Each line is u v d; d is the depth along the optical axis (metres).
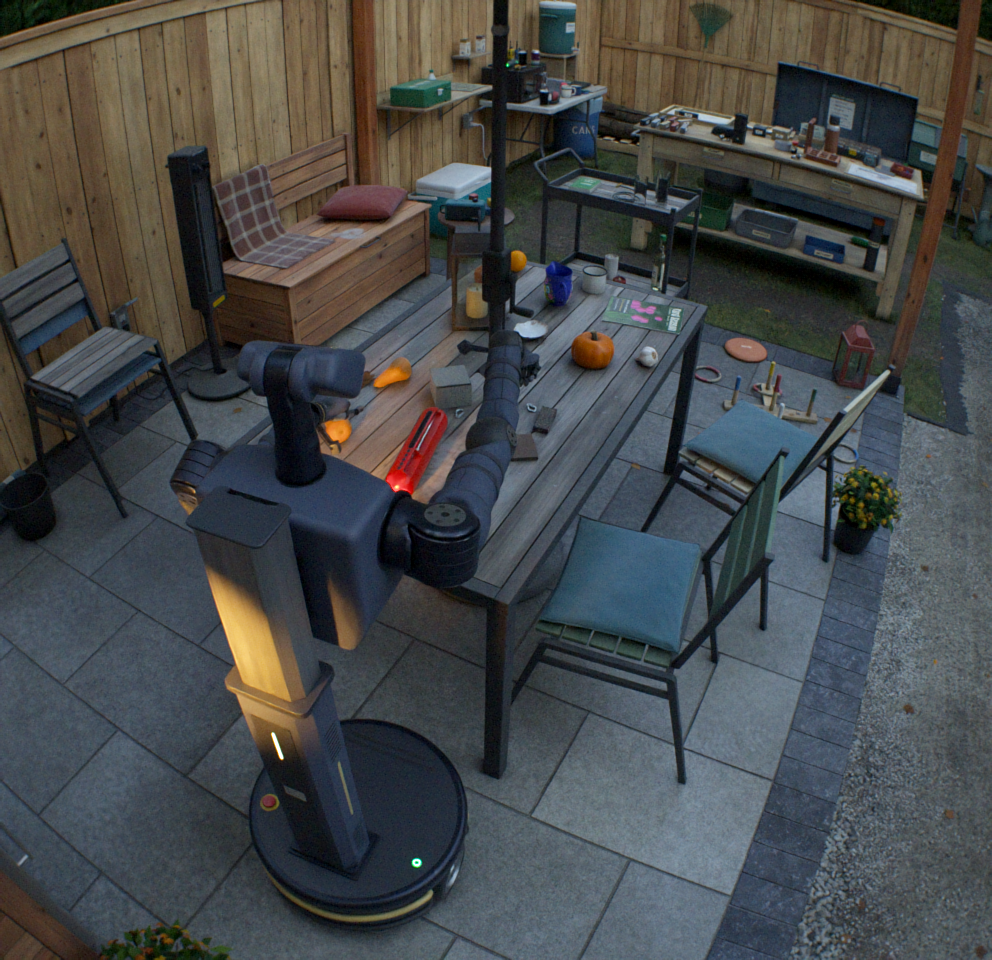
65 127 2.675
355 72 4.152
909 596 2.629
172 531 2.880
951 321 4.455
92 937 1.588
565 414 2.171
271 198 3.873
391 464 1.994
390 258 4.192
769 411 3.504
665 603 1.950
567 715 2.286
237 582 1.065
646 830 1.981
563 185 3.786
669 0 6.576
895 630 2.499
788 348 4.027
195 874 1.839
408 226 4.240
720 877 1.856
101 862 1.829
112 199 3.061
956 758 2.074
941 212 3.055
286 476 1.154
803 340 4.101
